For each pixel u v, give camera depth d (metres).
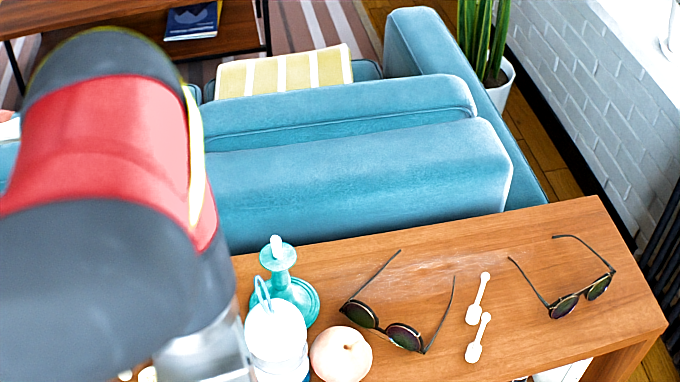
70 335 0.197
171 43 2.430
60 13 2.153
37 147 0.239
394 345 0.879
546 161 2.177
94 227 0.204
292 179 1.019
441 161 1.044
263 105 1.080
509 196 1.233
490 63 2.034
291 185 1.010
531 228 1.025
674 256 1.370
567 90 2.108
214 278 0.371
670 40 1.241
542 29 2.192
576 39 1.966
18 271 0.190
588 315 0.899
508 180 1.076
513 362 0.851
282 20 2.830
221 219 0.994
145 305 0.209
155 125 0.272
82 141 0.236
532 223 1.032
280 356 0.725
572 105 2.075
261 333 0.712
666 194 1.589
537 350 0.863
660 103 1.561
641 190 1.717
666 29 1.298
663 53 1.260
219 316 0.383
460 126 1.105
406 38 1.648
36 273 0.192
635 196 1.758
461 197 1.064
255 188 1.006
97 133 0.242
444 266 0.975
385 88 1.107
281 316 0.719
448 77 1.130
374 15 2.862
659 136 1.602
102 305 0.200
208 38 2.444
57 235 0.198
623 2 1.421
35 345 0.192
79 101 0.264
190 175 0.326
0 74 2.628
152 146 0.256
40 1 2.239
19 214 0.199
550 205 1.060
